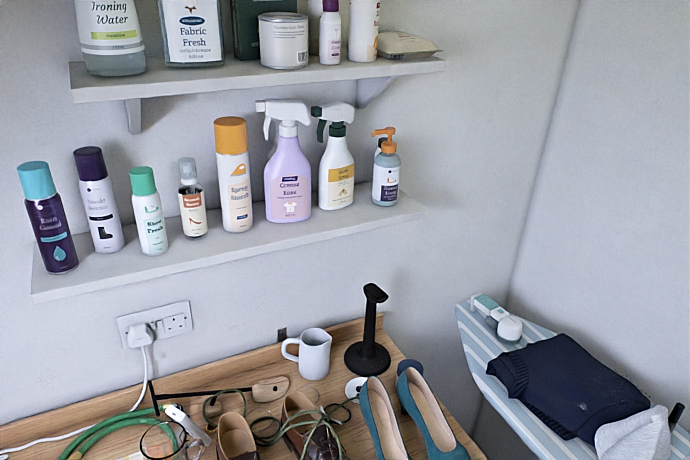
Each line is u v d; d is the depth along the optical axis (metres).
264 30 0.775
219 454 0.974
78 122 0.837
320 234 0.956
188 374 1.155
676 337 1.138
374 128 1.101
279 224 0.974
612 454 0.977
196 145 0.943
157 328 1.089
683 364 1.135
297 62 0.797
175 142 0.923
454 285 1.483
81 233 0.920
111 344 1.064
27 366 1.002
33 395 1.039
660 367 1.188
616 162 1.186
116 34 0.688
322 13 0.853
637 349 1.235
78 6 0.673
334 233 0.970
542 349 1.206
